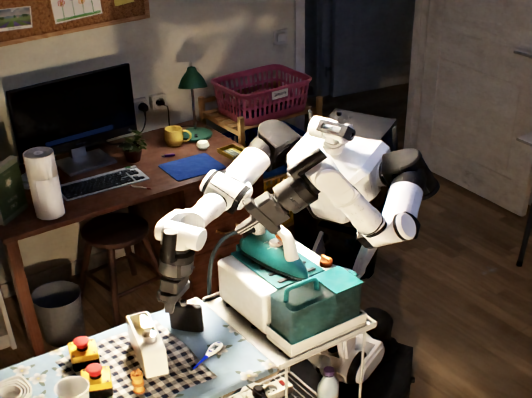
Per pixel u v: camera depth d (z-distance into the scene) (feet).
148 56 11.662
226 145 11.679
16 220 9.826
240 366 6.606
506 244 13.312
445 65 14.395
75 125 10.907
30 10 10.277
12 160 9.624
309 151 7.424
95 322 11.636
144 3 11.153
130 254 12.234
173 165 11.091
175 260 6.554
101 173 10.946
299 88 12.096
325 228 8.062
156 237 6.594
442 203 14.625
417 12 14.630
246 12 12.258
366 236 6.413
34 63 10.710
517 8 12.542
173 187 10.525
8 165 9.565
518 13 12.561
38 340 10.557
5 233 9.548
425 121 15.384
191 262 6.670
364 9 18.520
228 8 12.039
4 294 12.160
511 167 13.895
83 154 11.357
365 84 19.677
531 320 11.445
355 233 7.927
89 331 11.447
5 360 10.886
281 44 12.939
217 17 12.007
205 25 11.956
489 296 12.003
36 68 10.762
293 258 6.929
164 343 6.890
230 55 12.478
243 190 7.130
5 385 6.127
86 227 11.415
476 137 14.359
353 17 18.522
